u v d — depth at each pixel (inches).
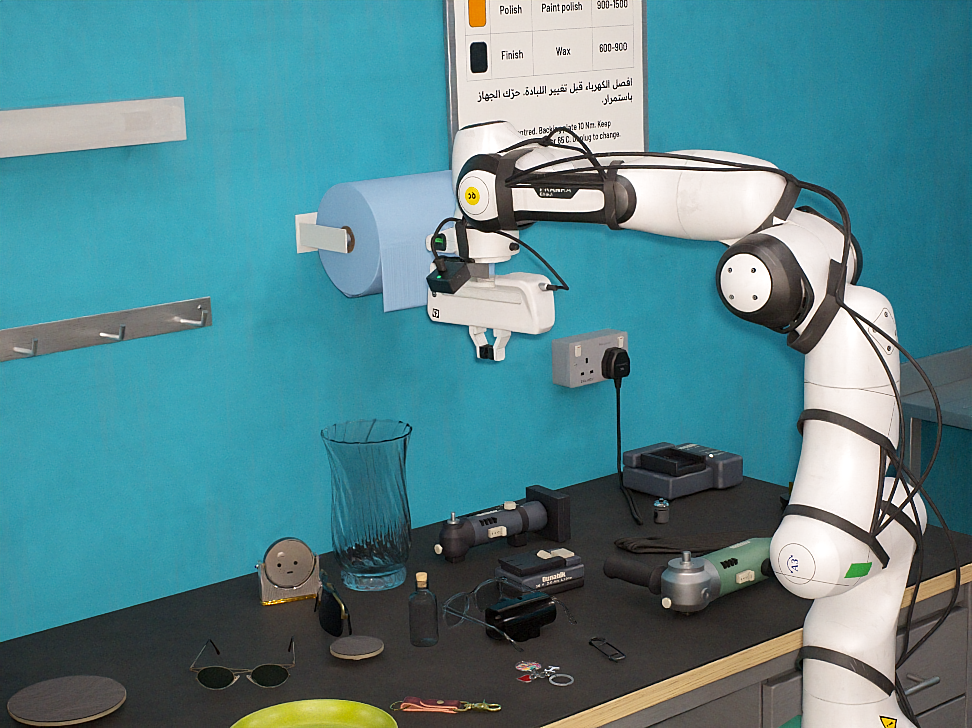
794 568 79.98
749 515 117.60
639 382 129.36
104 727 87.62
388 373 114.69
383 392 114.66
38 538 100.62
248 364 107.82
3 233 96.60
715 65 129.52
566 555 105.07
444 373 117.64
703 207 83.08
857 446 80.47
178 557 106.68
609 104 122.80
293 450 110.85
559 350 122.78
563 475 125.90
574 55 120.11
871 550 80.85
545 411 123.90
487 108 116.02
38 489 100.18
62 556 101.75
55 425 100.26
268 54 105.51
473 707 87.85
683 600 98.87
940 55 145.98
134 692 91.80
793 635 97.40
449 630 98.93
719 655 94.03
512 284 92.86
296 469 111.21
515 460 122.79
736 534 112.92
